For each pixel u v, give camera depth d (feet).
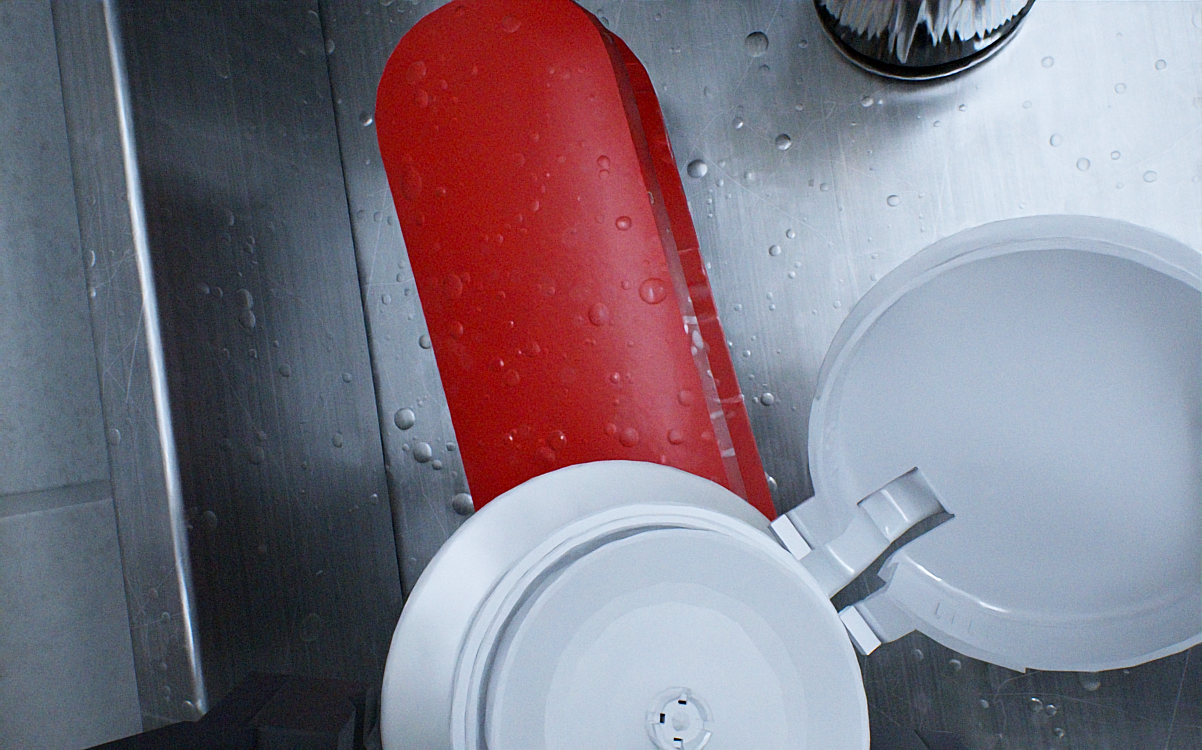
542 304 0.722
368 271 1.043
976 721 0.875
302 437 0.890
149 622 0.727
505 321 0.730
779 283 0.923
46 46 0.958
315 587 0.875
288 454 0.865
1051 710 0.858
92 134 0.742
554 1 0.733
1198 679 0.827
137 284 0.730
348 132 1.049
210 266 0.801
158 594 0.725
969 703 0.877
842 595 0.907
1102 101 0.847
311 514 0.886
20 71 0.921
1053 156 0.858
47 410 0.891
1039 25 0.861
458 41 0.740
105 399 0.738
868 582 0.901
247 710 0.318
